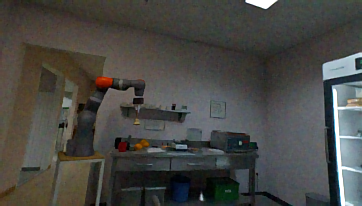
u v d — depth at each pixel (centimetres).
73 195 258.5
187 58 289.3
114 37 254.6
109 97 243.4
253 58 335.1
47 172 352.5
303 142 255.3
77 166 406.2
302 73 268.8
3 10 207.3
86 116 168.2
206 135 285.2
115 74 249.4
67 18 237.0
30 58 264.9
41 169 362.7
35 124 370.3
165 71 274.4
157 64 271.4
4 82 207.9
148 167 185.1
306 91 259.5
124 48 257.6
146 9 220.1
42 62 297.9
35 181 303.9
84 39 241.0
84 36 241.4
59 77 391.0
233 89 312.2
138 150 198.8
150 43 271.5
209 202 217.2
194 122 280.8
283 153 284.9
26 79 260.9
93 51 243.1
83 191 274.1
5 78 208.6
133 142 245.4
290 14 210.5
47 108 380.2
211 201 220.5
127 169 178.1
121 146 182.5
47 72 387.6
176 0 200.1
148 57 268.0
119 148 178.6
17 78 217.0
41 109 376.5
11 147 247.3
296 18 217.2
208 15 223.5
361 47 205.3
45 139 373.0
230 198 231.7
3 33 209.9
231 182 254.1
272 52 317.1
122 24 259.0
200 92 290.2
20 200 238.3
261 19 223.7
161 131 262.0
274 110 312.4
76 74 486.9
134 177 242.5
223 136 238.9
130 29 263.6
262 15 215.7
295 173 261.8
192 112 281.6
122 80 186.1
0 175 234.8
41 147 369.3
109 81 179.6
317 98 243.4
